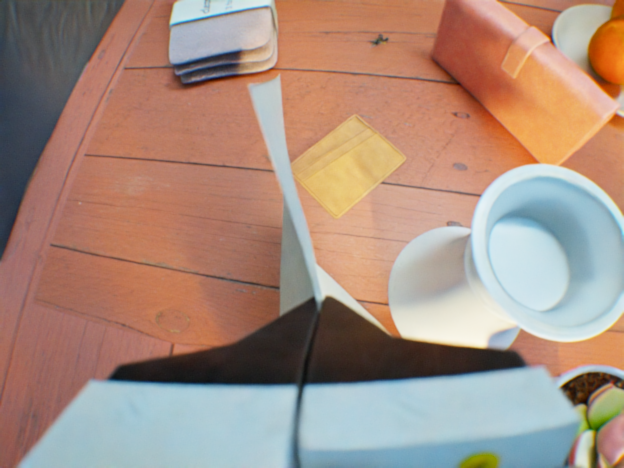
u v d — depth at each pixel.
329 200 0.336
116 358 0.308
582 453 0.155
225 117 0.385
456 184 0.333
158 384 0.056
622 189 0.315
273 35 0.401
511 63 0.286
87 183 0.376
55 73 0.396
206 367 0.060
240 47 0.357
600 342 0.271
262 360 0.062
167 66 0.423
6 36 0.313
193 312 0.316
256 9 0.371
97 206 0.364
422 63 0.386
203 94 0.400
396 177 0.341
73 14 0.399
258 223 0.339
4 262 0.355
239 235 0.336
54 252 0.351
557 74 0.254
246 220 0.341
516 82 0.297
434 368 0.054
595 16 0.382
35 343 0.319
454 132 0.352
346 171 0.344
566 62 0.254
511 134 0.346
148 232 0.347
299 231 0.087
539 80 0.272
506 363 0.052
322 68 0.396
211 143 0.375
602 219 0.155
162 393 0.050
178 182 0.363
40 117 0.386
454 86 0.372
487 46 0.301
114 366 0.306
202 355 0.066
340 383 0.053
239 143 0.371
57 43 0.389
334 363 0.058
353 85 0.383
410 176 0.340
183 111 0.394
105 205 0.363
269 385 0.054
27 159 0.381
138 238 0.346
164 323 0.315
